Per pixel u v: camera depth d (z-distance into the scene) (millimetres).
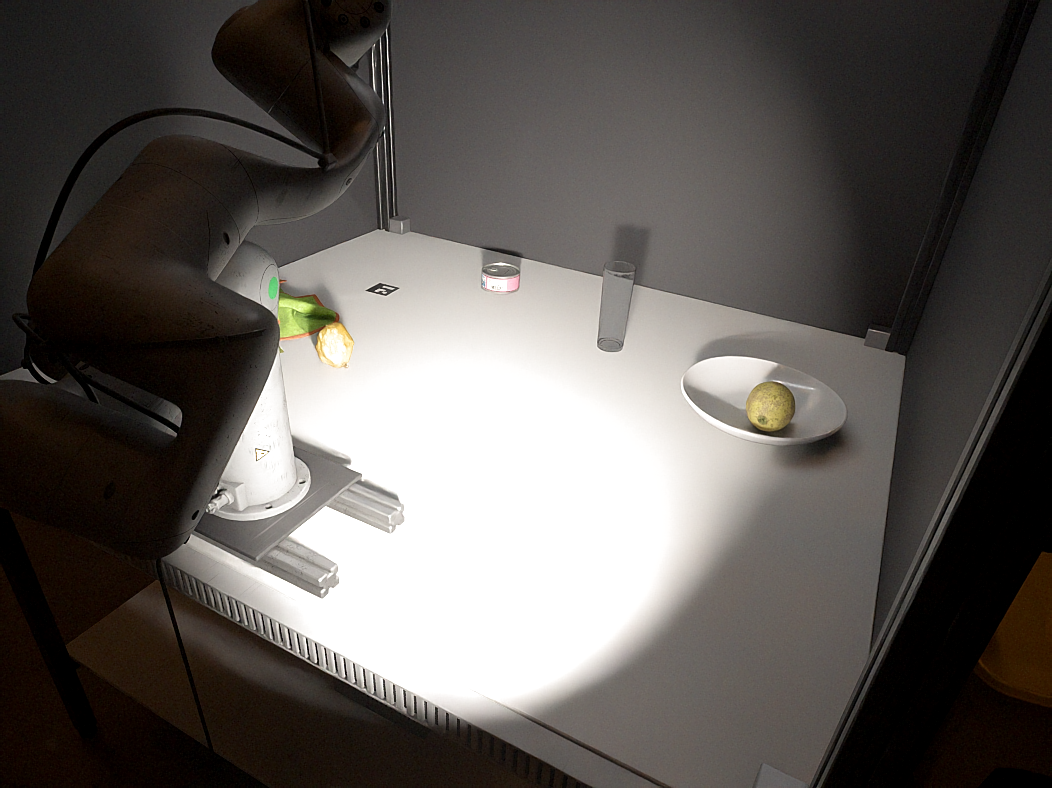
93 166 1157
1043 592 1337
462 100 1626
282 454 817
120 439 460
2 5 983
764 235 1446
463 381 1192
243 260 689
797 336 1432
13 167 1053
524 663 709
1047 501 362
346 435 1034
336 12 564
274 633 758
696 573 833
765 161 1383
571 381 1214
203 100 1301
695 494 963
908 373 1242
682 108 1412
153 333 422
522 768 647
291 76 557
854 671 725
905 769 480
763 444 1080
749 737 653
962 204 1229
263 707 1268
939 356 932
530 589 795
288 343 1272
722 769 625
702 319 1477
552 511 914
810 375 1287
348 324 1355
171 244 445
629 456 1031
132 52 1161
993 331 643
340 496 870
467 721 654
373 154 1759
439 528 873
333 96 572
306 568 761
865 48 1229
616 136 1498
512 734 645
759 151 1380
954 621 416
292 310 1337
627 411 1140
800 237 1415
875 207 1329
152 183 453
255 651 1370
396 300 1467
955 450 643
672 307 1523
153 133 1233
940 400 812
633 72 1425
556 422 1099
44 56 1047
